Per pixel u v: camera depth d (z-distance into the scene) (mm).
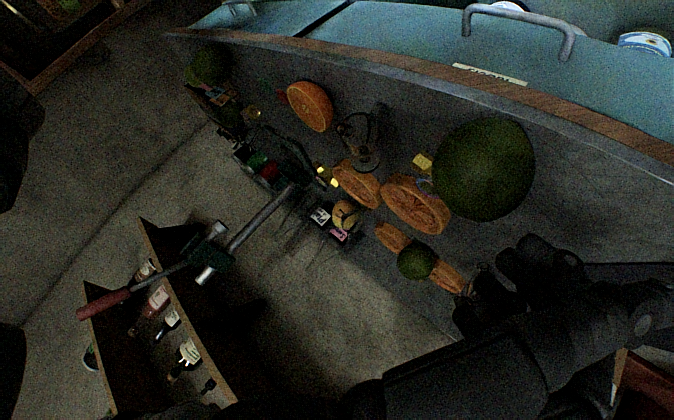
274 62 350
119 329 754
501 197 153
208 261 575
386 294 700
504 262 125
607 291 64
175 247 918
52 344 910
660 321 56
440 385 52
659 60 185
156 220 1125
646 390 261
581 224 190
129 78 1051
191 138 1414
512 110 171
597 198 162
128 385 593
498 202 155
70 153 987
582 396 55
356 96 285
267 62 365
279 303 766
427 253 469
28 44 701
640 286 63
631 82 181
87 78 910
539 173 188
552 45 231
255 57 378
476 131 158
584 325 54
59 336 924
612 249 179
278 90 409
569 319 58
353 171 417
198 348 543
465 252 397
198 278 600
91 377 772
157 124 1256
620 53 202
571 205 185
